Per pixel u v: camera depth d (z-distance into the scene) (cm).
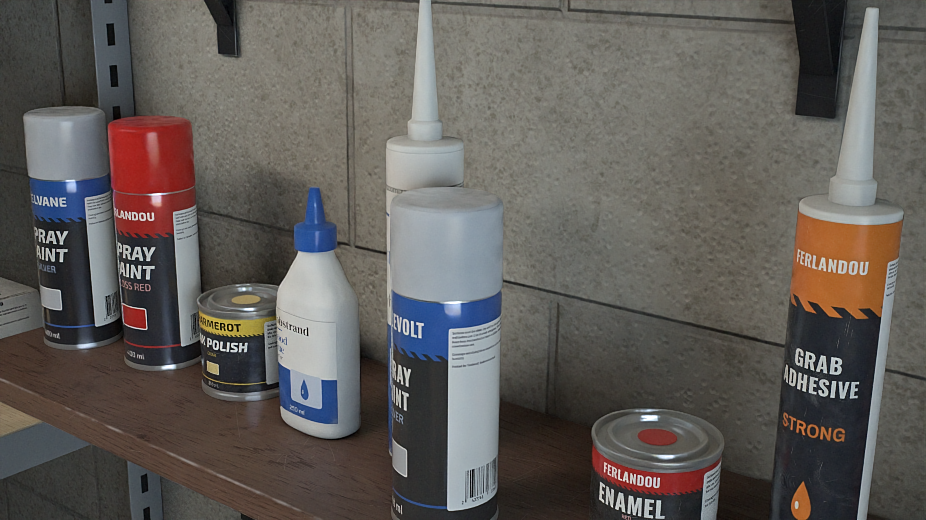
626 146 74.8
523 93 79.0
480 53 80.6
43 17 113.0
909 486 67.8
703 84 70.5
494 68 80.1
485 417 64.7
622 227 76.4
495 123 81.1
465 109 82.5
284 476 73.2
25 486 136.3
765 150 68.9
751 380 72.8
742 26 68.1
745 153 69.7
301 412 78.8
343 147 91.0
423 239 61.0
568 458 76.2
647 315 76.6
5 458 102.7
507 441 78.7
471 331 62.6
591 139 76.4
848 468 56.6
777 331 71.0
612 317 78.4
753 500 70.8
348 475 73.4
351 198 91.7
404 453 65.4
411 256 61.6
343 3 87.7
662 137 73.0
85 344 95.1
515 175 81.0
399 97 86.2
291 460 75.4
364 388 87.6
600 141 76.0
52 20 112.2
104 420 81.3
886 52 63.2
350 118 89.9
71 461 128.3
